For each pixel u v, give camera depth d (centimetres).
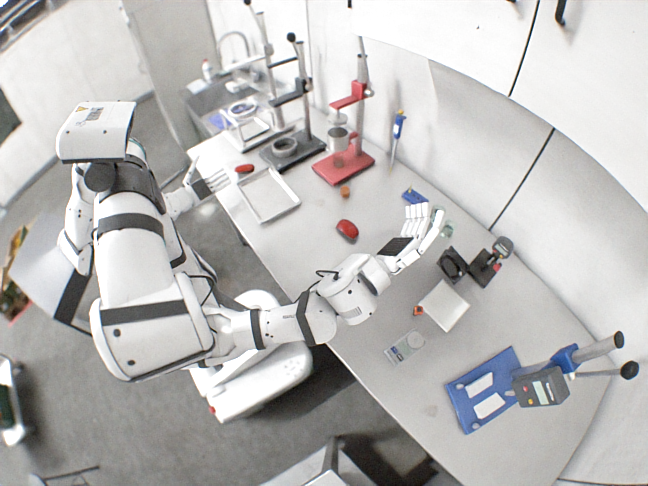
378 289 49.0
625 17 8.9
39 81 197.4
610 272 48.0
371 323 71.1
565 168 50.4
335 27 85.4
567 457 38.5
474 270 76.4
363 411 127.7
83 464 89.1
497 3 24.1
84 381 128.4
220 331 50.9
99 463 93.9
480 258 78.6
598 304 54.8
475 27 30.1
